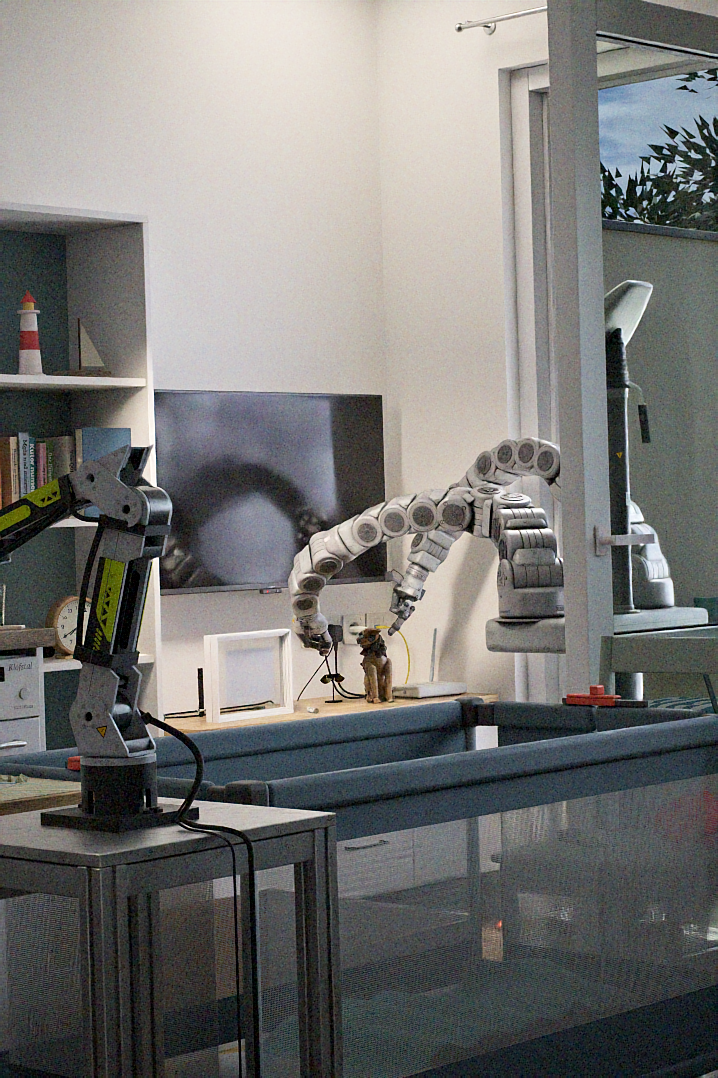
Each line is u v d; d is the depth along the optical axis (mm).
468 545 6272
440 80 6293
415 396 6391
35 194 5560
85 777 2797
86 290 5567
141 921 3044
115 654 2795
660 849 4069
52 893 2615
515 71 6172
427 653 6388
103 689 2797
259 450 5938
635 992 4113
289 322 6188
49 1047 3619
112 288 5500
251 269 6087
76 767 3324
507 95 6178
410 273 6391
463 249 6253
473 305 6234
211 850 2690
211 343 5978
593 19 4934
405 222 6398
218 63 6010
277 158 6164
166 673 5849
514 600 5291
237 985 2661
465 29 6225
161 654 5441
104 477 2784
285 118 6188
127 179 5775
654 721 4051
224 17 6028
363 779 3242
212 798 3123
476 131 6208
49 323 5576
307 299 6240
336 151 6331
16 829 2784
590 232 4918
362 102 6410
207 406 5806
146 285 5421
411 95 6369
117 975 2578
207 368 5967
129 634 2847
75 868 2587
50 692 5563
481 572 6242
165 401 5703
